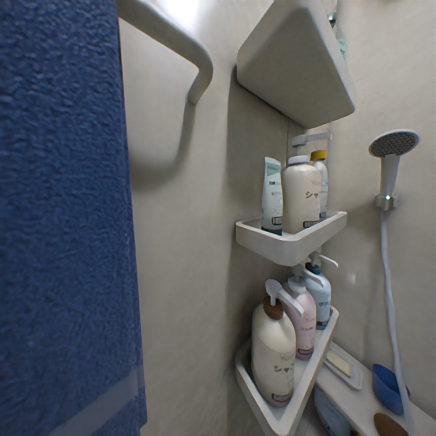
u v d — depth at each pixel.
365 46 0.452
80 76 0.070
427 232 0.372
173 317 0.186
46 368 0.070
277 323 0.226
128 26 0.135
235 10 0.215
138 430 0.103
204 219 0.206
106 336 0.085
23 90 0.060
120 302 0.089
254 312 0.260
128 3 0.086
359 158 0.477
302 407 0.213
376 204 0.414
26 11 0.059
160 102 0.157
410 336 0.405
